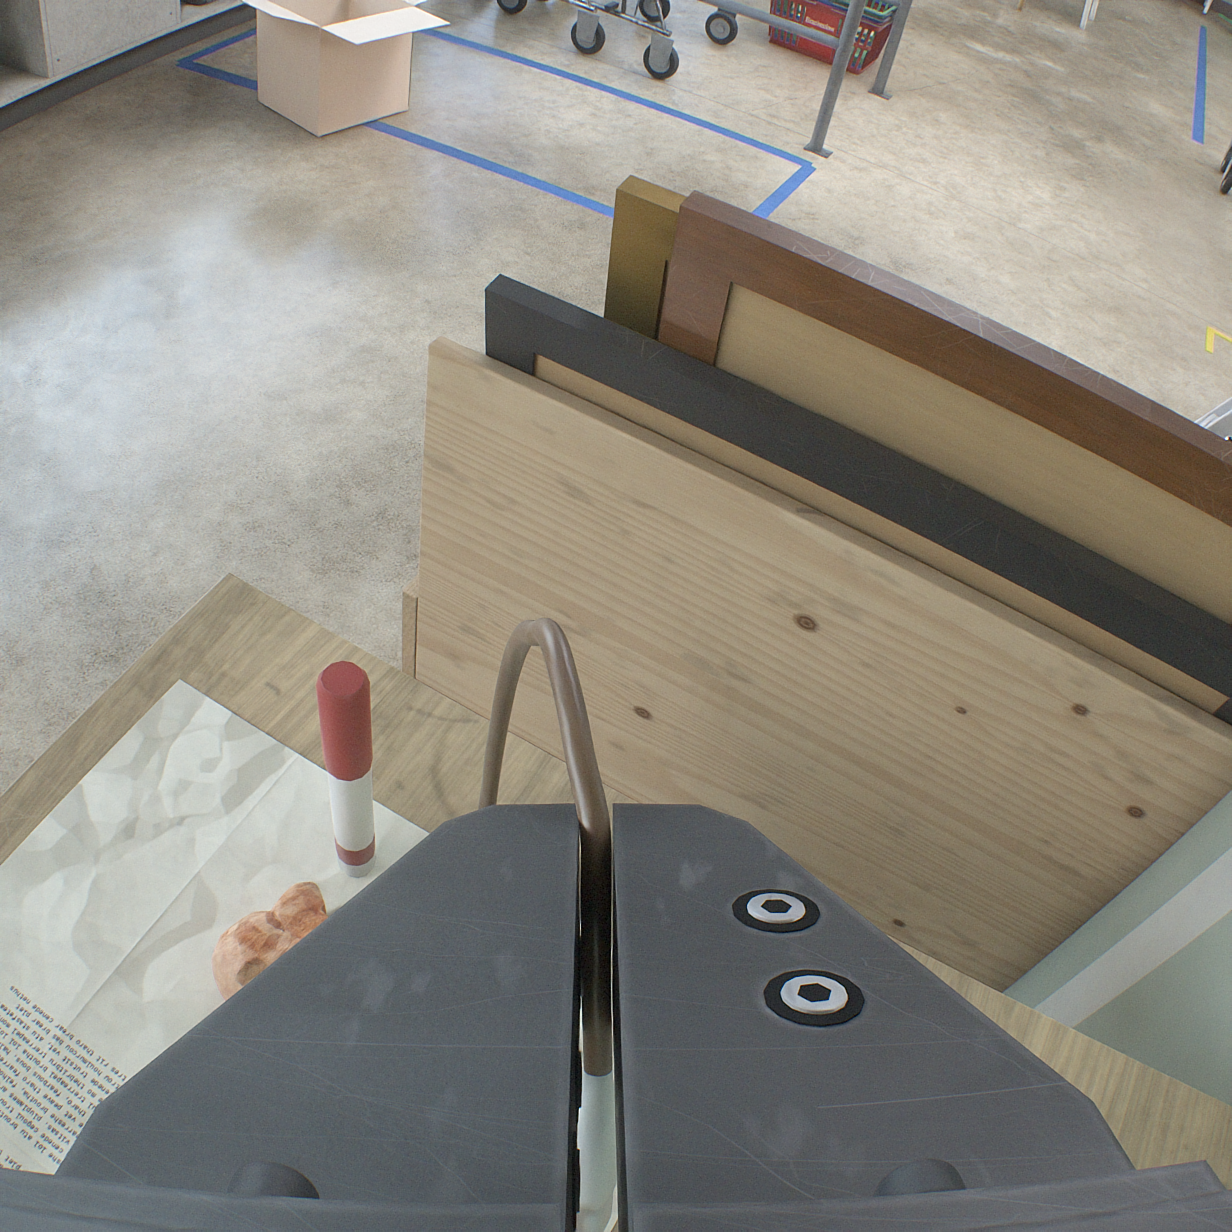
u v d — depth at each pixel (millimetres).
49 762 458
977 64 3966
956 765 825
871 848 946
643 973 88
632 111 3025
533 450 825
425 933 95
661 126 2985
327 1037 78
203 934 421
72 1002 391
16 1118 357
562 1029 80
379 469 1891
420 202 2501
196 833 449
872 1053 77
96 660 1542
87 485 1760
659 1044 78
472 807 482
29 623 1561
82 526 1701
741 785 977
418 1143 67
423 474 907
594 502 830
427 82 2969
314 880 446
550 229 2501
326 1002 83
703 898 101
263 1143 66
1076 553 670
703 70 3341
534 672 1017
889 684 804
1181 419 582
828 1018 81
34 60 2509
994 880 893
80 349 1985
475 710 1113
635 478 793
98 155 2482
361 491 1850
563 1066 75
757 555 785
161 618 1611
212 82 2819
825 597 779
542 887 103
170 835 446
